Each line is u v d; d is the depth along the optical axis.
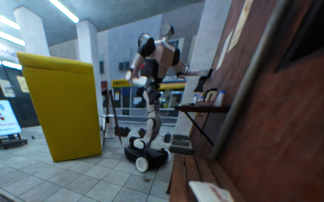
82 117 1.629
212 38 2.062
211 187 0.489
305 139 0.371
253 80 0.672
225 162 0.836
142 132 3.014
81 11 2.519
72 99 1.484
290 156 0.404
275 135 0.482
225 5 1.854
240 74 0.921
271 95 0.554
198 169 0.770
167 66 1.152
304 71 0.424
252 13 0.960
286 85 0.485
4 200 1.017
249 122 0.671
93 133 1.799
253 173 0.553
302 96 0.411
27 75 1.217
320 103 0.354
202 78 1.336
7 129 2.223
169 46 1.062
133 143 1.777
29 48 2.771
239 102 0.736
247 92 0.703
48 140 1.568
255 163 0.555
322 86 0.359
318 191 0.313
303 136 0.379
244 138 0.682
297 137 0.396
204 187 0.488
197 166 0.811
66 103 1.475
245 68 0.863
